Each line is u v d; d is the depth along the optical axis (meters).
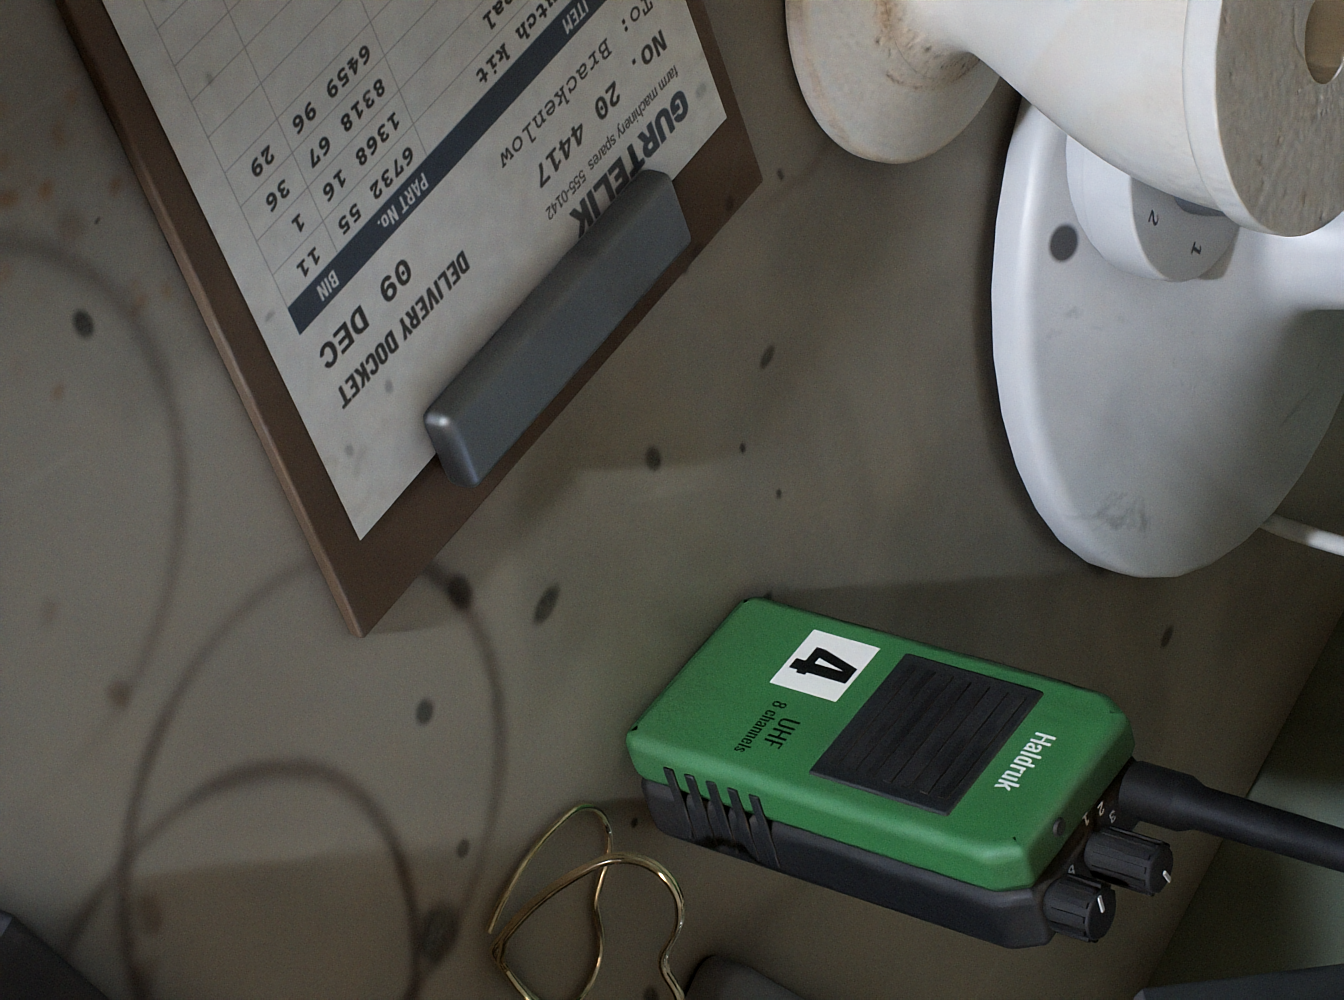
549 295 0.842
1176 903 1.172
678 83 0.875
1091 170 0.991
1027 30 0.883
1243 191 0.860
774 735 0.901
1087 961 1.133
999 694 0.890
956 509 1.020
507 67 0.825
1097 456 1.034
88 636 0.764
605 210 0.863
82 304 0.744
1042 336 1.005
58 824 0.769
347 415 0.806
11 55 0.715
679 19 0.870
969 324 1.006
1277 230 0.877
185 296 0.766
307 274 0.787
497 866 0.889
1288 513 1.177
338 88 0.783
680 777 0.909
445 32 0.806
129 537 0.768
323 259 0.790
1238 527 1.110
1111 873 0.867
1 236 0.723
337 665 0.828
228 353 0.775
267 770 0.817
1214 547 1.102
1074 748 0.872
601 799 0.917
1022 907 0.863
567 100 0.844
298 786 0.826
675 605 0.925
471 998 0.892
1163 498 1.063
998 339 1.008
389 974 0.865
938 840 0.862
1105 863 0.868
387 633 0.839
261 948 0.827
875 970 1.036
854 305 0.960
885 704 0.898
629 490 0.900
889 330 0.976
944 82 0.945
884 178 0.959
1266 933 1.165
